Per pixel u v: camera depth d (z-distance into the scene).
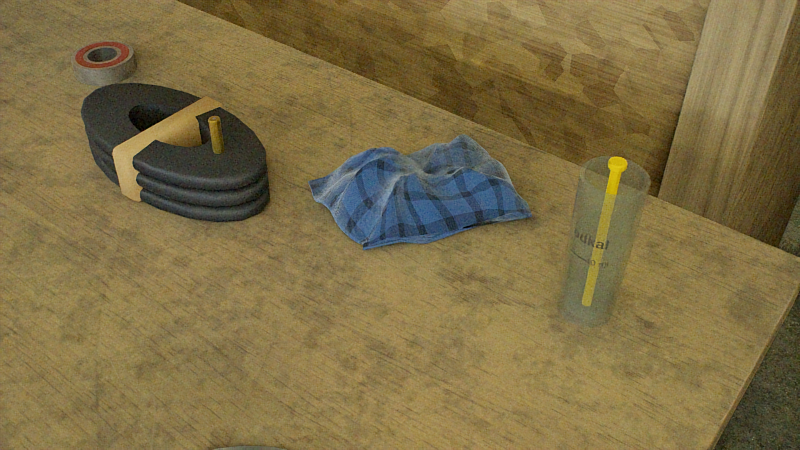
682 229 0.572
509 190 0.565
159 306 0.510
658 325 0.504
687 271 0.541
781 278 0.537
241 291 0.521
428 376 0.472
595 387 0.468
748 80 0.743
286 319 0.504
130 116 0.603
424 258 0.546
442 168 0.576
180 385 0.464
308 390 0.463
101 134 0.580
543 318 0.507
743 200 0.895
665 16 0.784
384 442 0.438
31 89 0.698
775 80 0.751
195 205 0.565
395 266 0.540
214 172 0.548
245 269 0.536
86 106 0.607
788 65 0.777
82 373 0.469
